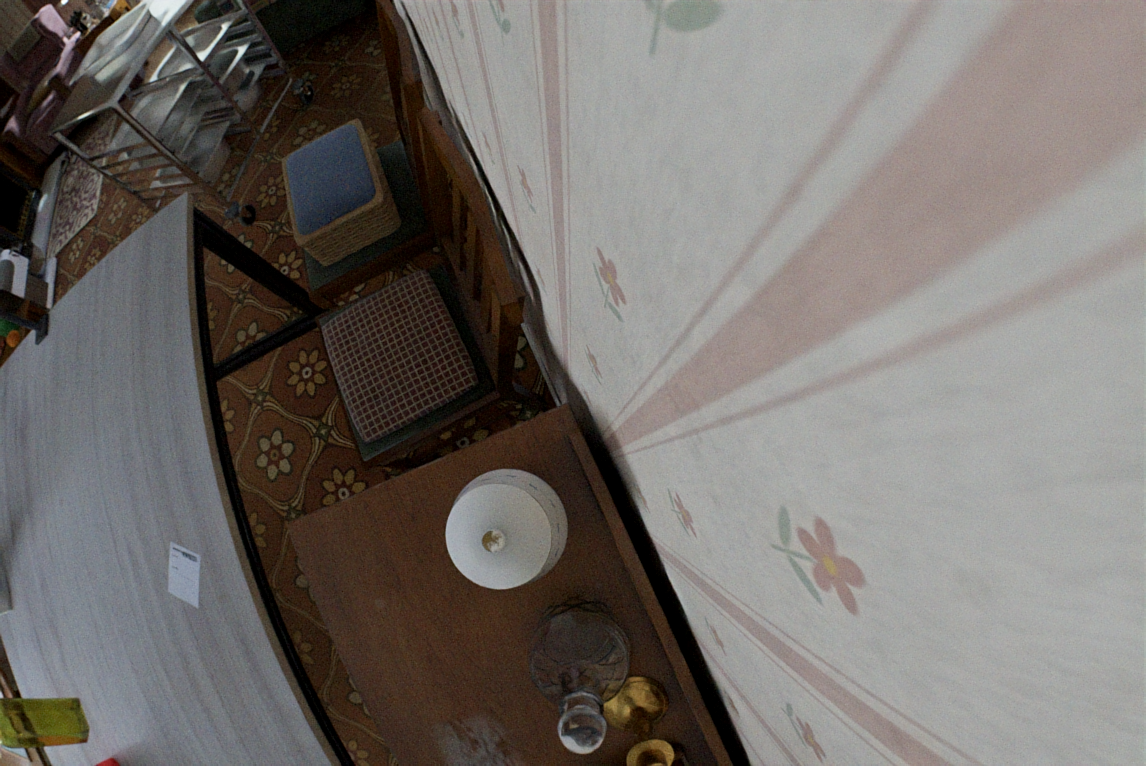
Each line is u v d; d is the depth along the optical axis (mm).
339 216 921
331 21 1715
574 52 124
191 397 574
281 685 489
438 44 450
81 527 532
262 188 1648
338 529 559
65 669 466
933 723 67
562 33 124
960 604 57
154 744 449
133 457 557
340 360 969
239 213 1498
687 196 106
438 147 608
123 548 526
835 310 72
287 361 1485
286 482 1400
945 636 62
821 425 90
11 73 1140
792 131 61
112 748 435
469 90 382
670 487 286
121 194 1726
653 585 826
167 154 1047
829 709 134
